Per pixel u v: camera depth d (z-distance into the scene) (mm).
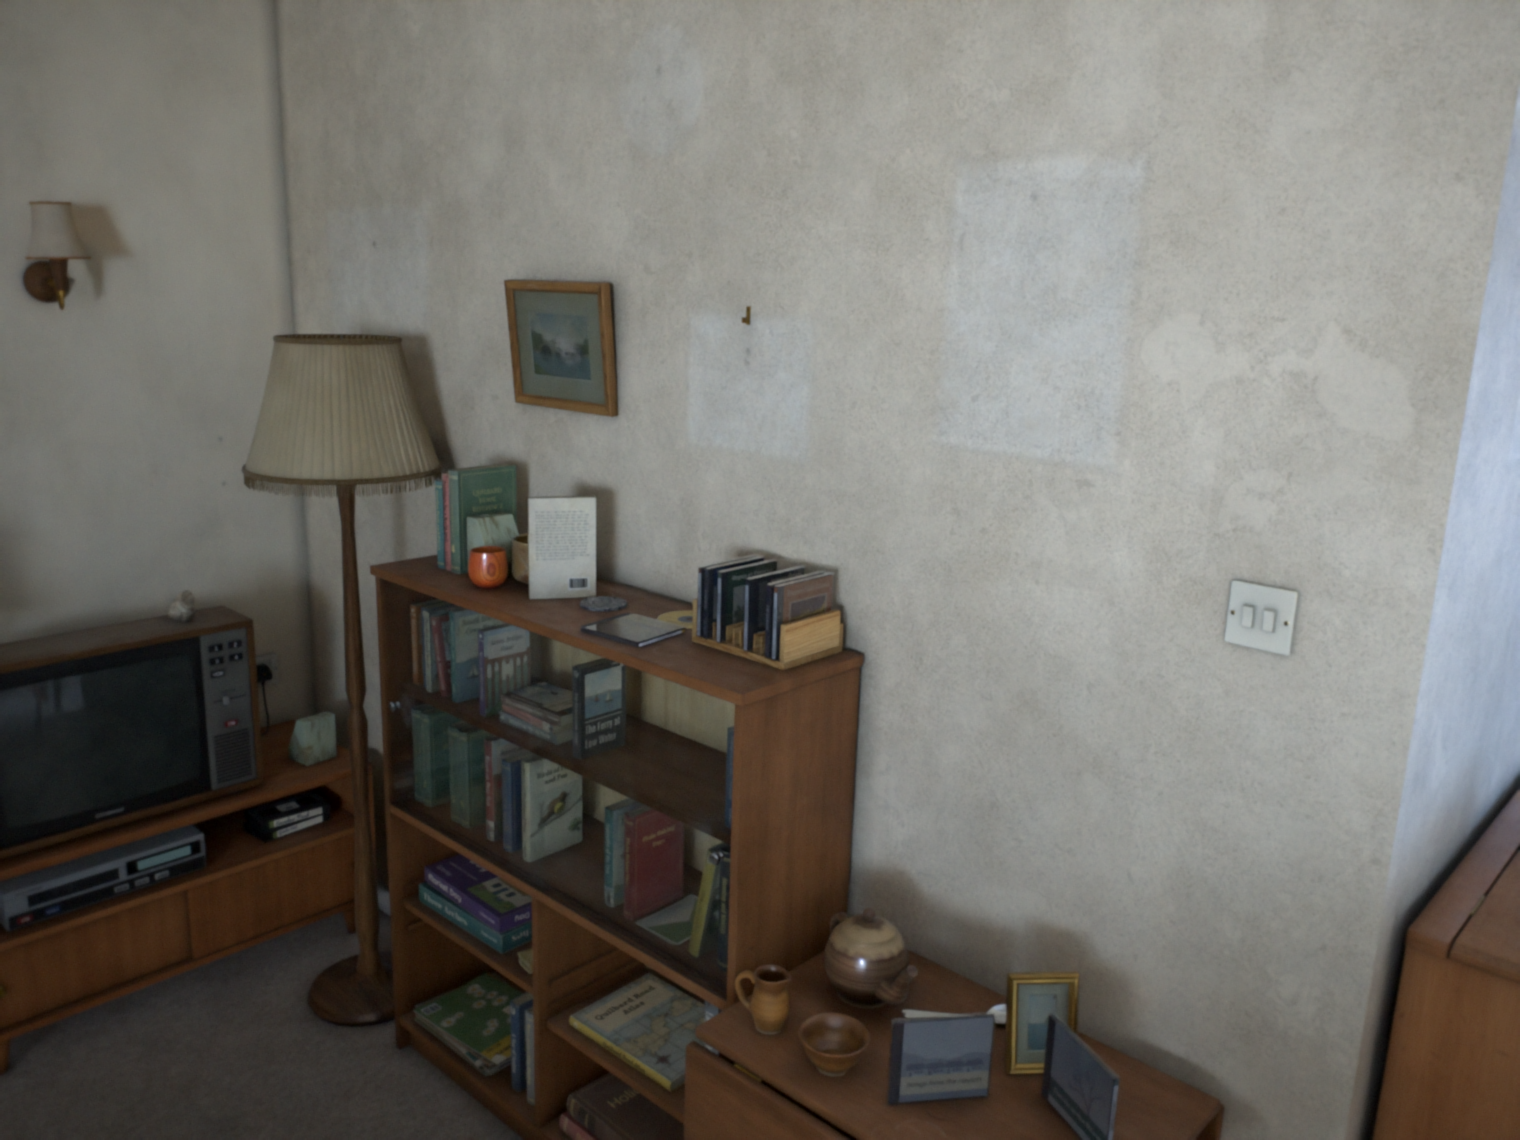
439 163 2676
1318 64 1420
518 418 2614
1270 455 1525
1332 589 1498
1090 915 1808
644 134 2216
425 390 2852
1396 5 1356
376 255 2913
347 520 2710
